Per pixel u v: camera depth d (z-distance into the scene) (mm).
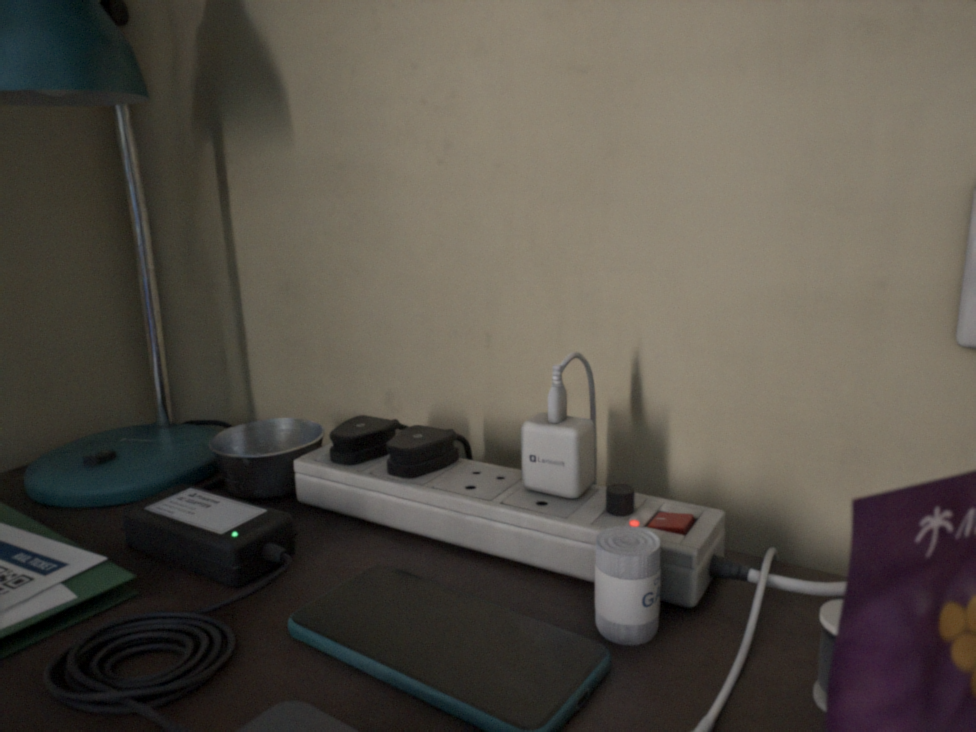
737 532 510
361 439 528
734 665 353
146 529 475
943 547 197
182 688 344
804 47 424
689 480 520
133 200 626
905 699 197
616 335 524
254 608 421
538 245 541
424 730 324
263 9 626
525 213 540
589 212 514
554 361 555
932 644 197
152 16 698
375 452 537
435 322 605
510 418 587
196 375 785
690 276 488
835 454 465
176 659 379
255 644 389
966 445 426
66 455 612
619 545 376
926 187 409
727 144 457
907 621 194
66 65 495
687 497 524
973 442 424
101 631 388
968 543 201
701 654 368
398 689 351
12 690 359
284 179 657
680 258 488
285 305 691
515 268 555
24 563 454
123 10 593
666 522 425
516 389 578
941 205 407
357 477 512
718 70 451
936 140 401
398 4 557
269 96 644
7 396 679
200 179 714
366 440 532
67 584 430
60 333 714
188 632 393
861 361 445
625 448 540
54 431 719
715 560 416
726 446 501
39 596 418
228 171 691
